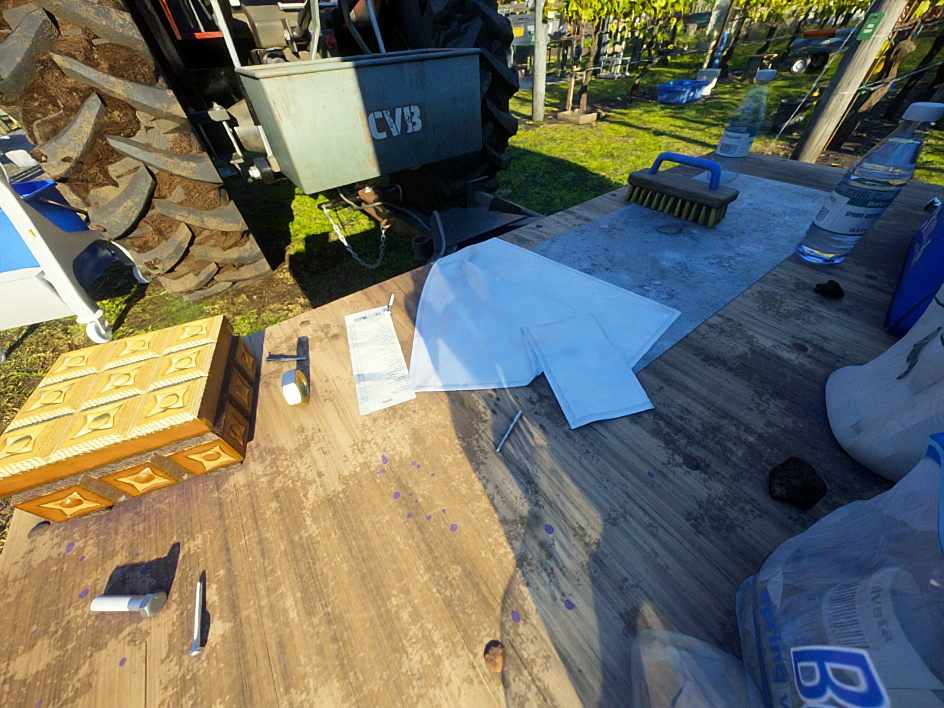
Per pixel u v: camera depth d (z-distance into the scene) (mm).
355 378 401
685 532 264
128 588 257
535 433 335
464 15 1317
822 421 328
